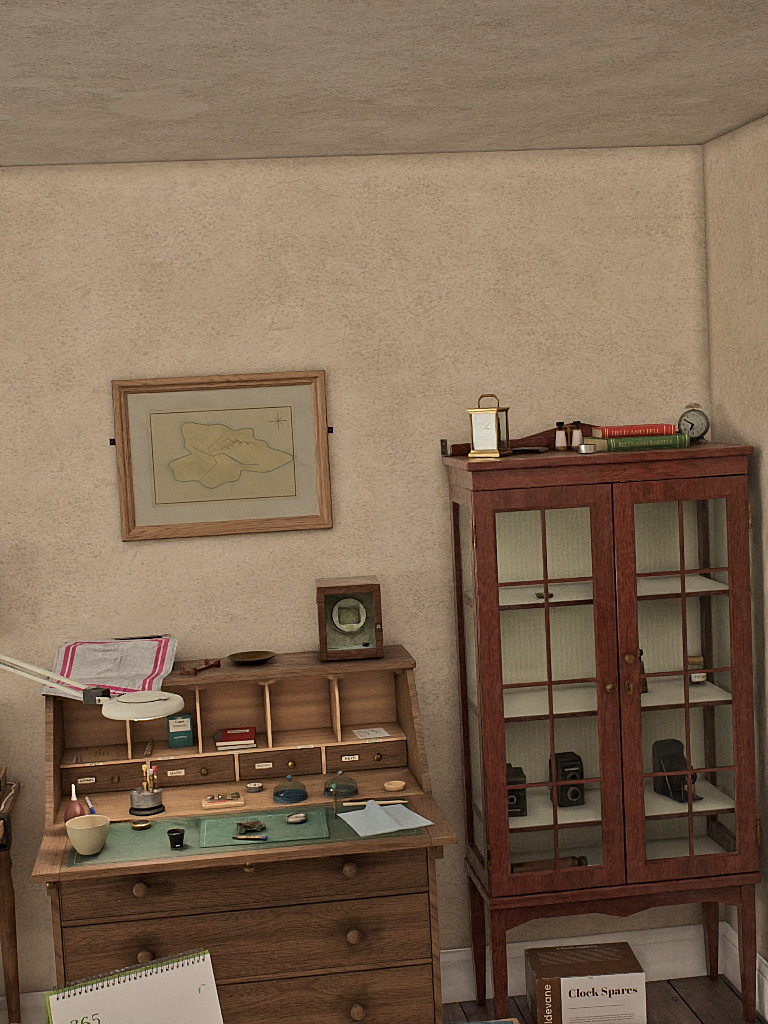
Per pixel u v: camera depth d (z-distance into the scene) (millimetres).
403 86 3107
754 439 3931
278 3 2371
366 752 3969
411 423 4132
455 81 3082
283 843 3387
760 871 4082
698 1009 4143
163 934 3668
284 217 4037
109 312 3995
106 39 2555
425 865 3743
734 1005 4157
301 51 2726
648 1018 4102
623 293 4183
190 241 4008
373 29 2582
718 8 2556
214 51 2690
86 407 4008
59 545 4029
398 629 4176
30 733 4061
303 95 3150
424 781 3745
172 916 3672
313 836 3417
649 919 4351
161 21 2449
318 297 4068
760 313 3838
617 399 4206
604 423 4207
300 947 3718
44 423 3997
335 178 4047
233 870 3678
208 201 4006
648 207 4171
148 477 4038
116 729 4060
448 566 4181
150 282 4003
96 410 4012
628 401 4211
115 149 3735
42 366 3983
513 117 3560
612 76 3113
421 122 3564
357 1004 3746
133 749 3993
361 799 3700
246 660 3936
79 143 3617
